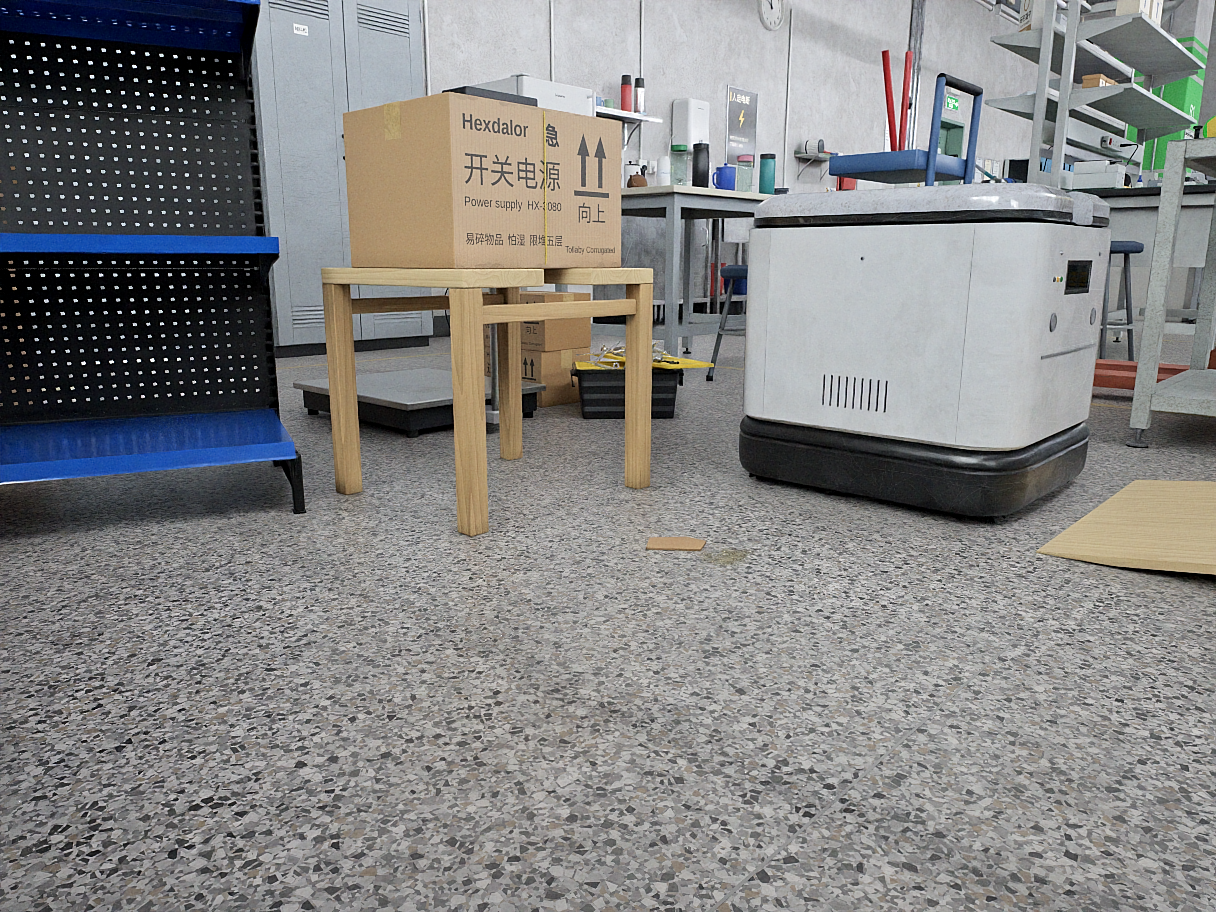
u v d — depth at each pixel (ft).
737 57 23.654
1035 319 4.919
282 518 5.313
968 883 2.212
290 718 2.998
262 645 3.564
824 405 5.649
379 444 7.451
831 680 3.281
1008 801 2.548
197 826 2.426
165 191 5.873
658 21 21.188
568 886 2.197
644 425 5.943
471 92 7.062
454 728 2.937
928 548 4.792
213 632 3.687
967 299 4.936
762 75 24.605
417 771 2.689
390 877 2.227
